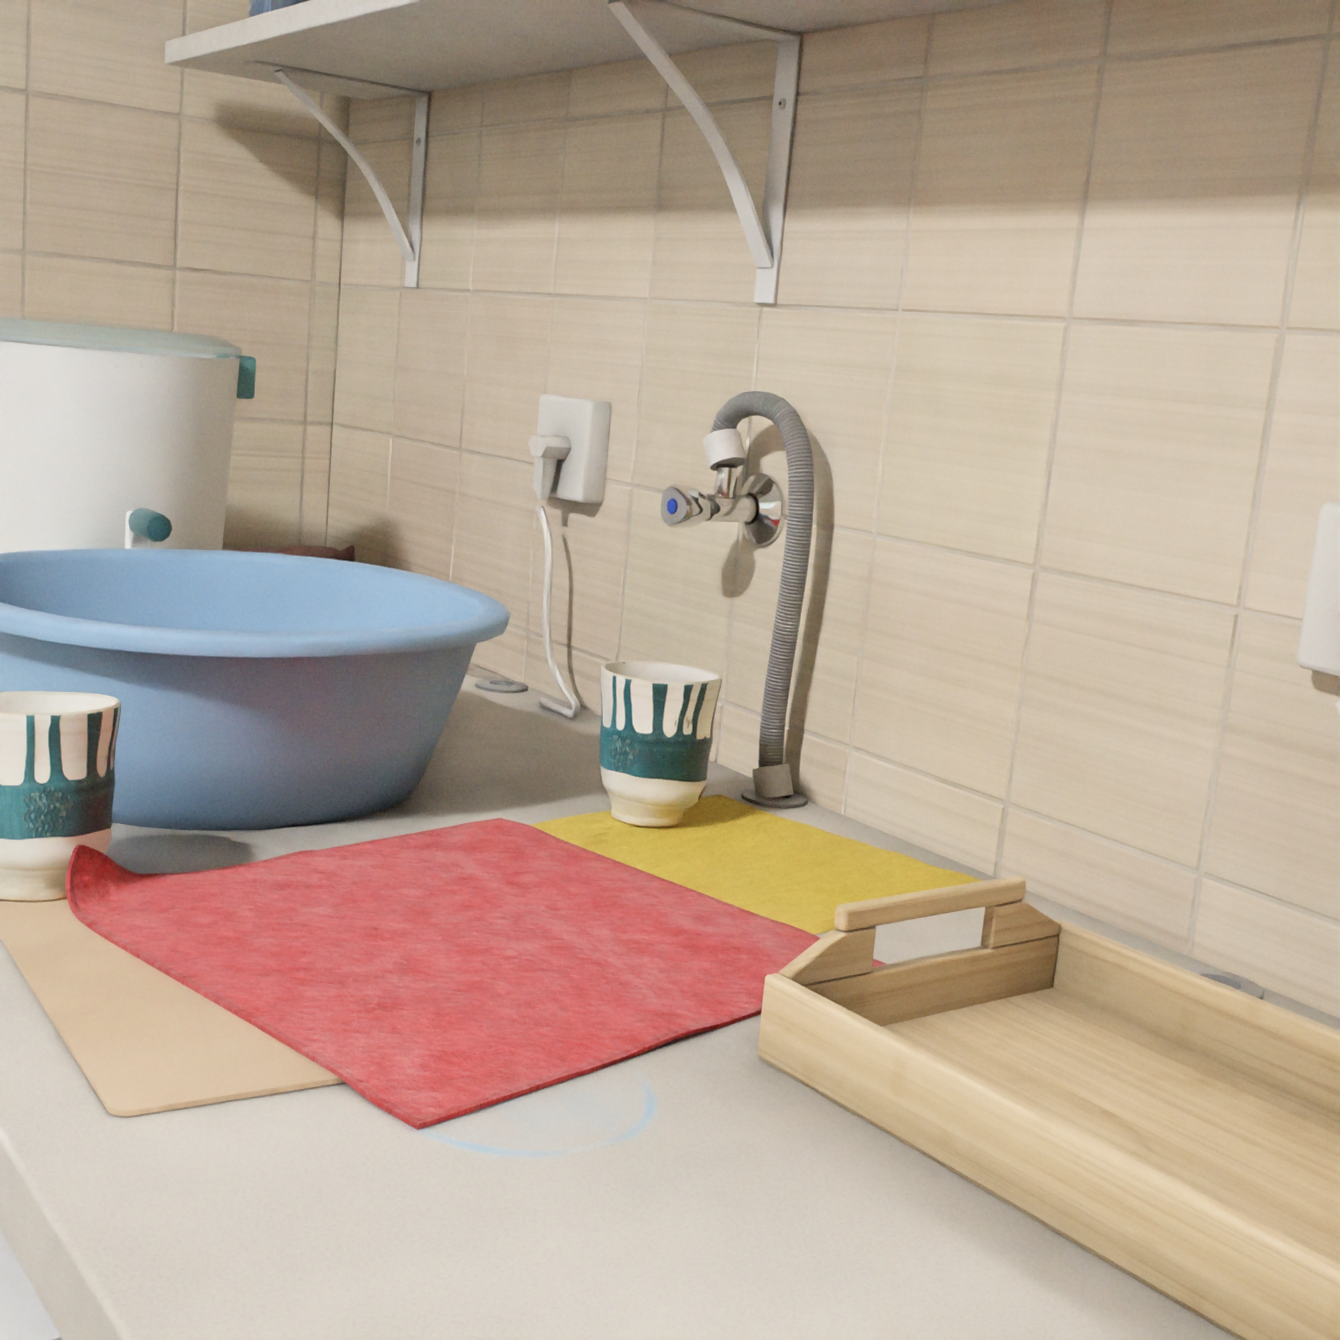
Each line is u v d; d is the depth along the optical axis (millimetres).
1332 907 895
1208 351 948
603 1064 742
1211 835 956
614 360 1431
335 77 1625
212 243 1781
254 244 1807
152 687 977
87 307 1722
